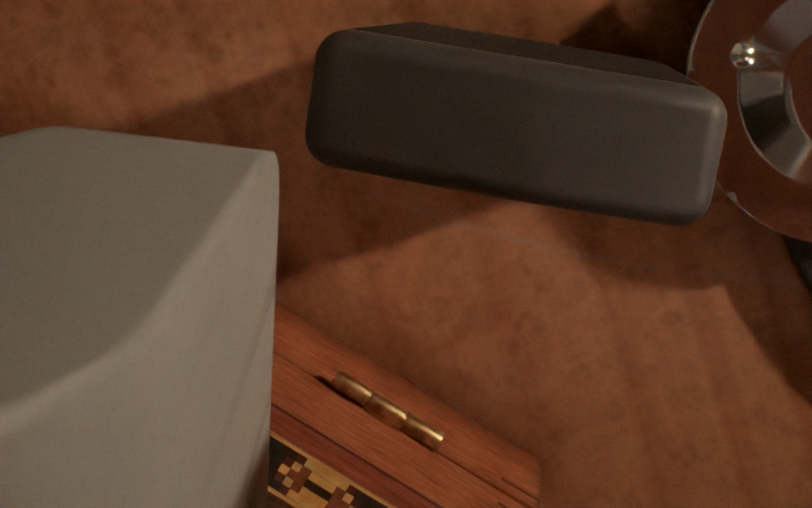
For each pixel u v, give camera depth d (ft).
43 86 0.569
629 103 0.352
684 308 0.550
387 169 0.367
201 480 0.168
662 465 0.567
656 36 0.527
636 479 0.570
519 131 0.356
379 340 0.573
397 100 0.361
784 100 0.501
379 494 0.472
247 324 0.193
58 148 0.184
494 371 0.568
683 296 0.549
